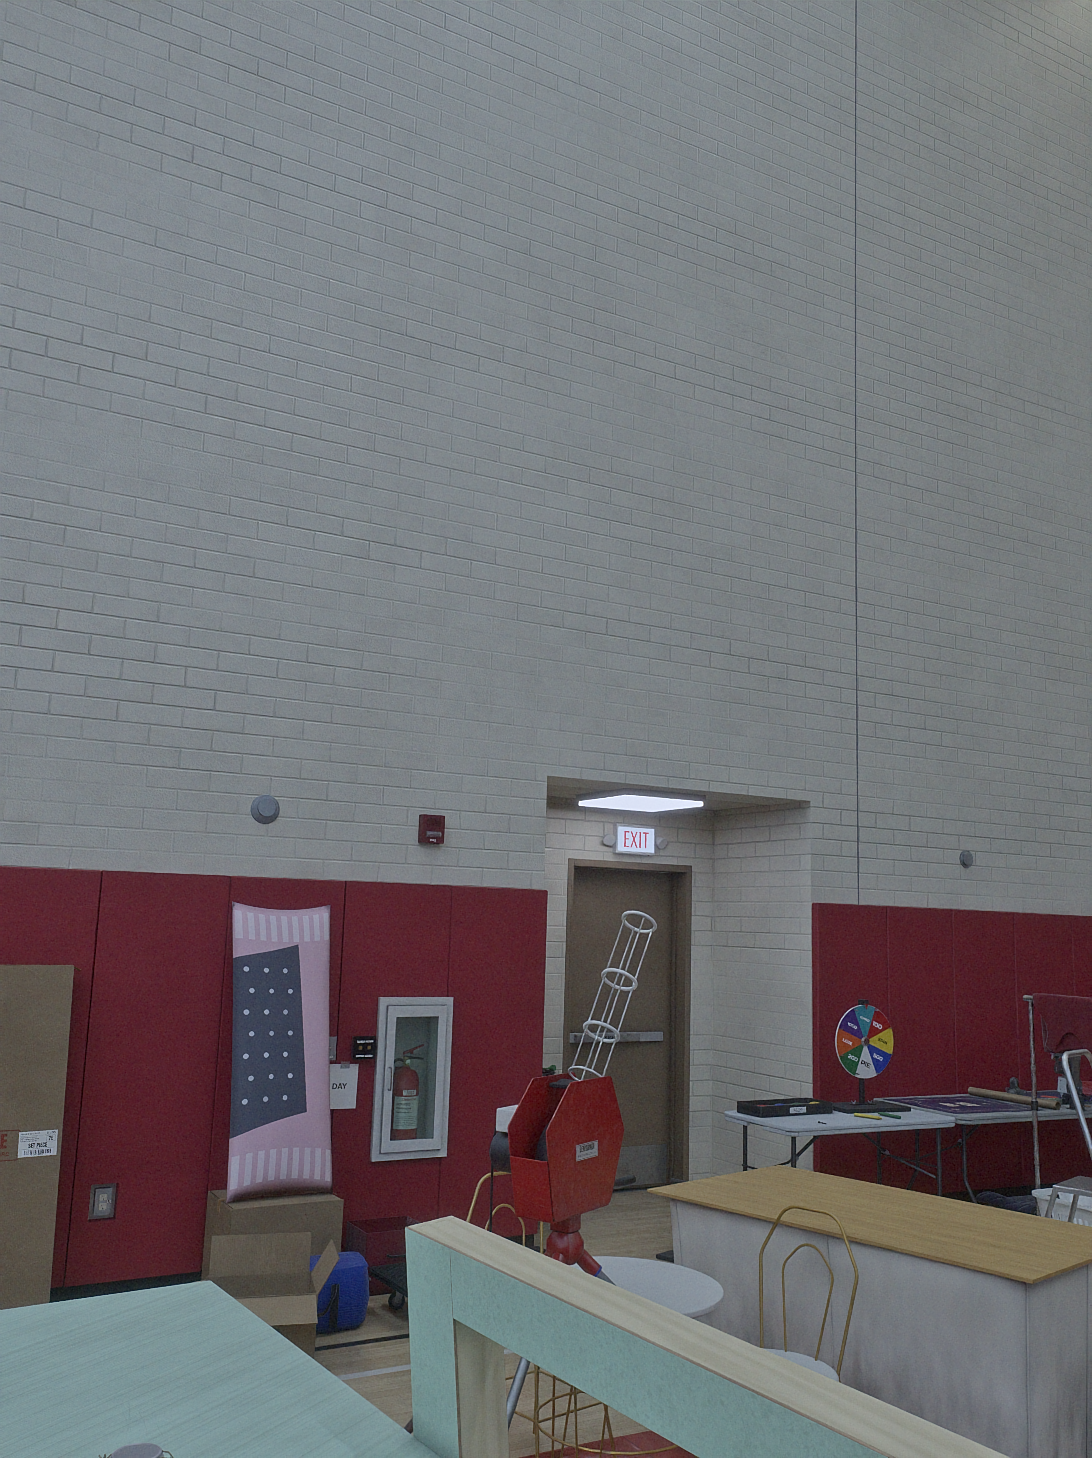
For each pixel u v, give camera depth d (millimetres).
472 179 7396
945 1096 8077
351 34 7115
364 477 6826
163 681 6167
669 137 8175
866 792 8345
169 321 6401
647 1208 7925
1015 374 9582
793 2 8871
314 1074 5970
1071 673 9494
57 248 6173
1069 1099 7720
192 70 6626
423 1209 6437
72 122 6285
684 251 8126
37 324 6082
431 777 6809
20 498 5946
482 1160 6626
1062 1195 6855
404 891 6589
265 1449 2102
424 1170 6463
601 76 7958
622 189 7936
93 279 6239
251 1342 2617
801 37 8871
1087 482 9851
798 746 8105
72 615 5996
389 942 6515
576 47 7888
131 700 6082
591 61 7933
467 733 6947
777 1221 4065
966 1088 8380
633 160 8006
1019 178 9869
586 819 8458
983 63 9811
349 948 6406
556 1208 3162
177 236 6476
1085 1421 3809
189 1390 2351
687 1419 1573
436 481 7040
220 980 6072
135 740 6069
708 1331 1660
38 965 5578
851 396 8710
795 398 8451
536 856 7068
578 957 8473
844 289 8797
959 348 9309
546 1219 3160
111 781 5992
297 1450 2101
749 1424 1481
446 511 7049
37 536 5962
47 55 6266
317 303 6814
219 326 6527
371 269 6999
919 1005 8266
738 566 8039
